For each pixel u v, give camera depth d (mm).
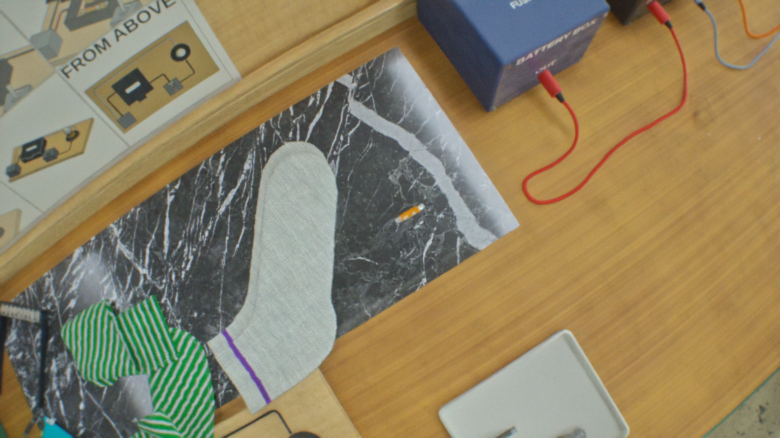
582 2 444
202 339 506
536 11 443
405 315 508
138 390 496
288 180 528
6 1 322
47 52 377
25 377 500
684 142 534
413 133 540
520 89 524
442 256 516
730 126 537
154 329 505
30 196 474
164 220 530
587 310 504
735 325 495
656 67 552
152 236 527
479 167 532
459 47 500
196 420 482
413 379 496
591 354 496
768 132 535
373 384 496
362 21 526
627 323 500
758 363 485
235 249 522
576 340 499
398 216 518
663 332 497
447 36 512
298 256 513
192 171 540
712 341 493
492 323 505
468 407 487
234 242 524
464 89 551
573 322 502
